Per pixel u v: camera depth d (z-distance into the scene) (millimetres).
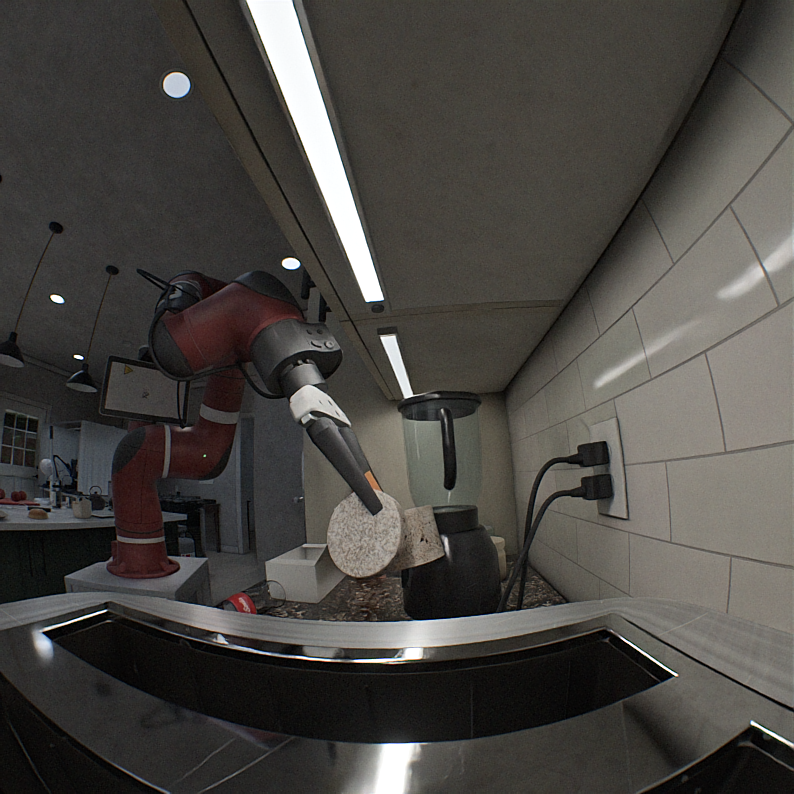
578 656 67
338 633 87
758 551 117
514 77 131
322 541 844
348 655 72
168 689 63
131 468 577
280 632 85
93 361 3408
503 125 168
